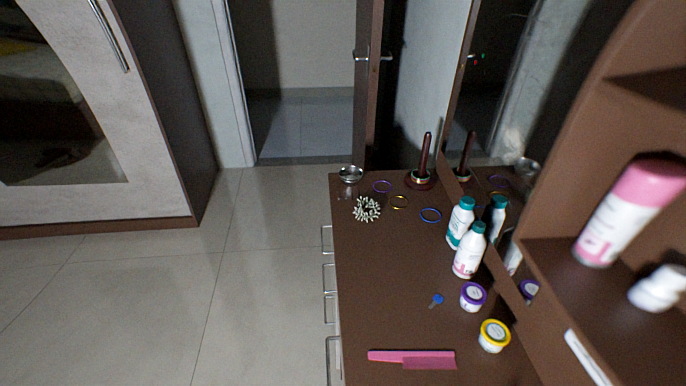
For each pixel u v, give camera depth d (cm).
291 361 153.8
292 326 166.1
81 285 184.2
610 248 50.4
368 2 146.4
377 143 260.3
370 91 153.4
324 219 221.4
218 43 207.9
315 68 343.6
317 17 315.3
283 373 150.0
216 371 150.7
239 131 245.1
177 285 183.4
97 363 154.9
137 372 151.2
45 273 190.7
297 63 339.2
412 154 171.8
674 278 44.8
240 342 160.2
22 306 177.3
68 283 185.4
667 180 43.1
